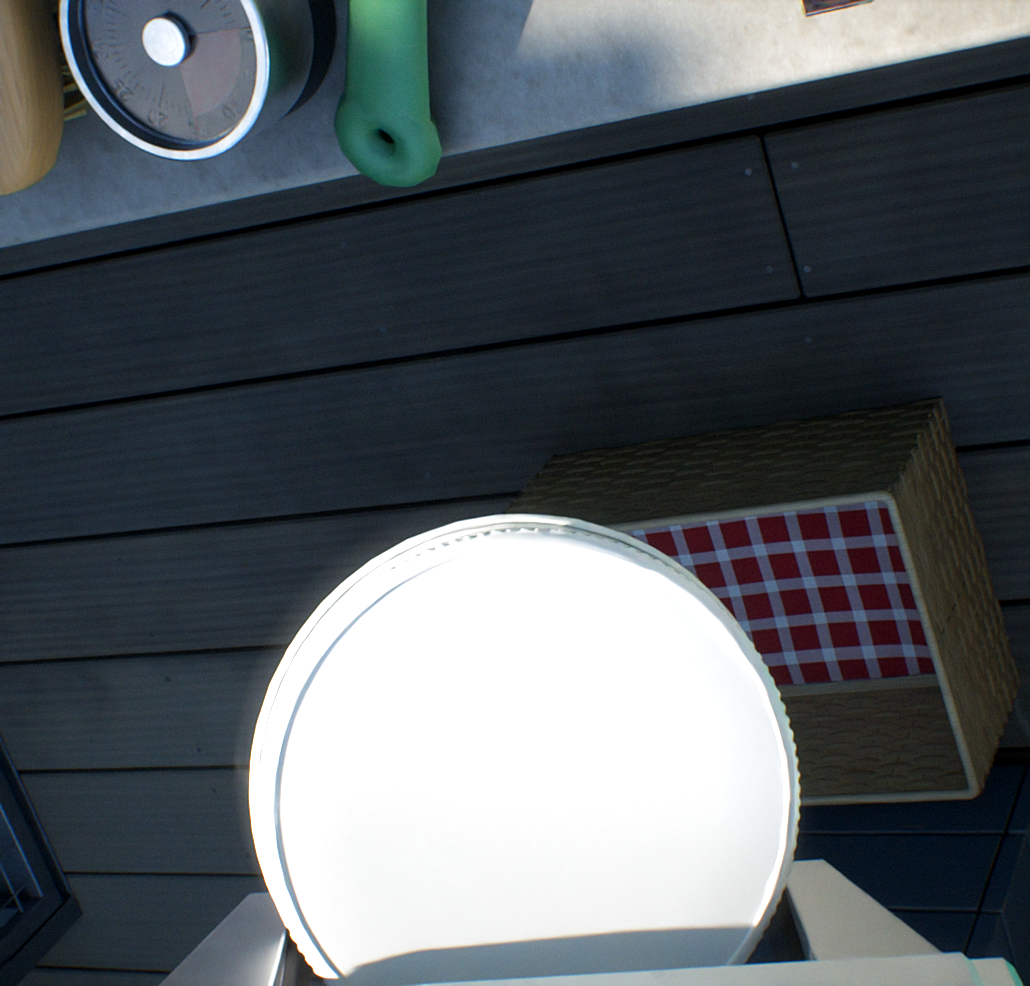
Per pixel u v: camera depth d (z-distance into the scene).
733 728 0.252
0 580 2.084
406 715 0.248
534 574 0.250
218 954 0.256
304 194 1.691
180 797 2.125
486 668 0.249
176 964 2.264
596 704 0.250
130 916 2.258
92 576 2.022
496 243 1.633
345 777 0.247
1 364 1.937
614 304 1.613
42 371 1.918
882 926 0.253
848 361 1.548
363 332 1.733
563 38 0.534
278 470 1.849
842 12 0.498
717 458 1.571
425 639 0.248
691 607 0.251
